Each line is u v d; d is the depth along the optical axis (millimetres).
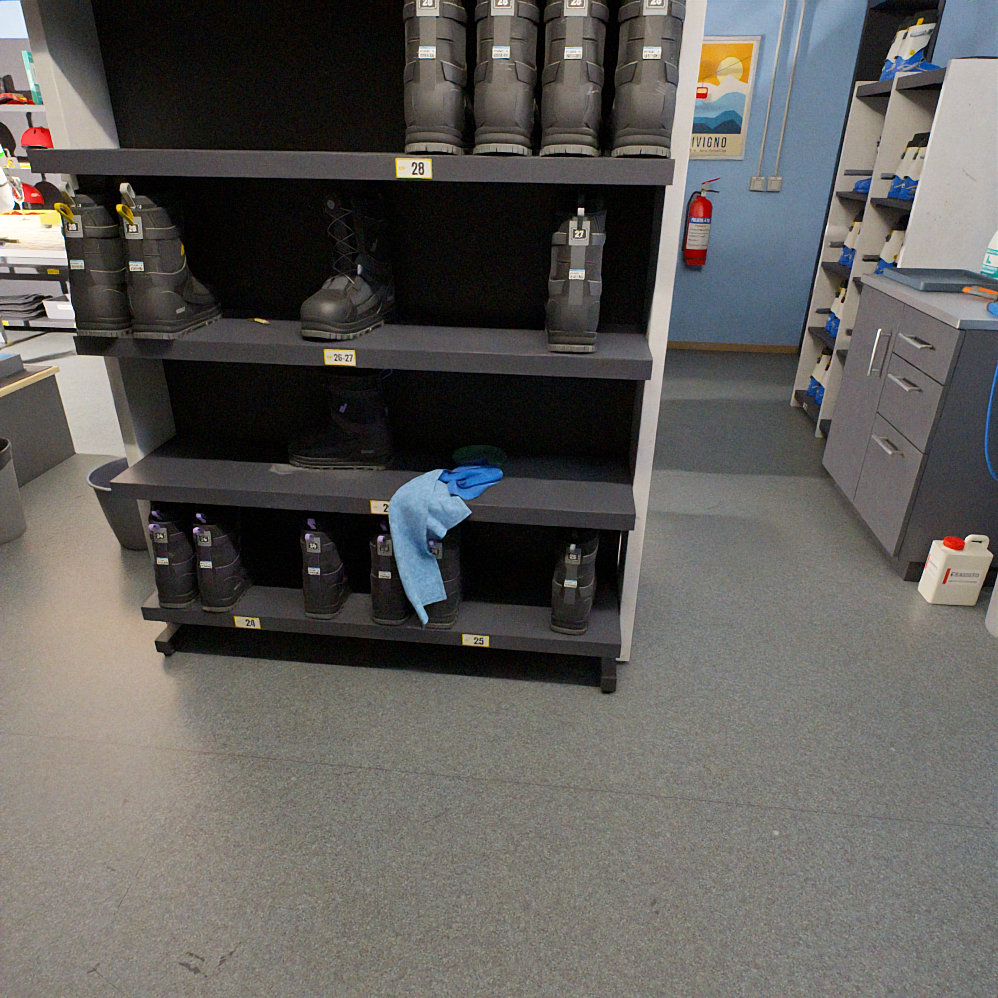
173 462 1886
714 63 4442
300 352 1572
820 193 4698
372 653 2071
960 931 1356
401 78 1609
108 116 1695
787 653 2095
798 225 4795
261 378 1965
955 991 1259
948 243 2772
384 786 1644
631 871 1459
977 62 2513
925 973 1286
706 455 3431
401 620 1874
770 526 2796
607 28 1526
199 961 1288
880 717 1863
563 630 1846
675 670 2020
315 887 1419
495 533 2100
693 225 4722
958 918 1378
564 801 1612
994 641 2158
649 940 1333
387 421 1831
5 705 1862
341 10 1565
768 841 1526
